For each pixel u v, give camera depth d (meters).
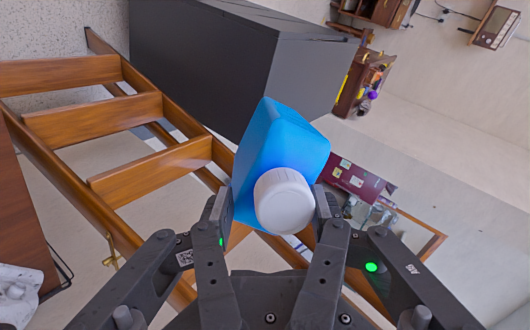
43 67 0.787
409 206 3.234
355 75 1.781
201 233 0.128
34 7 0.897
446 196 1.672
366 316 0.659
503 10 2.081
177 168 0.728
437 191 1.691
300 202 0.143
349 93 1.846
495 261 2.916
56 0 0.936
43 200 0.814
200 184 1.038
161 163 0.674
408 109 2.579
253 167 0.170
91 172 0.954
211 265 0.106
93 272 0.678
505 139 2.498
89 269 0.682
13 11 0.860
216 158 0.824
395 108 2.501
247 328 0.086
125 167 0.598
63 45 1.019
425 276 0.100
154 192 0.948
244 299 0.096
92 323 0.089
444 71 2.574
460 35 2.414
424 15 2.507
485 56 2.370
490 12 2.231
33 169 0.902
